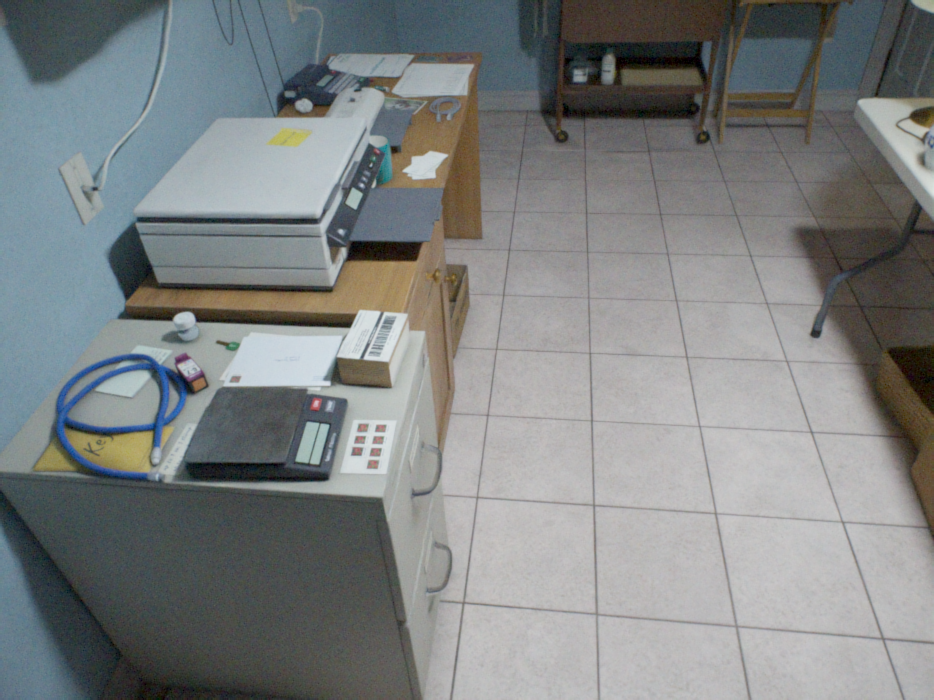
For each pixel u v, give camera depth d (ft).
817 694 4.827
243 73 6.432
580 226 9.700
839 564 5.572
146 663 4.867
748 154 11.137
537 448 6.649
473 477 6.419
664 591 5.466
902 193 9.974
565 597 5.467
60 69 4.080
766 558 5.644
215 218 4.277
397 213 4.894
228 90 6.155
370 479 3.418
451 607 5.449
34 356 3.969
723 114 11.348
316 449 3.477
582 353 7.664
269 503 3.473
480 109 13.022
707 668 4.997
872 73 11.825
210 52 5.812
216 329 4.395
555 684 4.962
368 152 5.192
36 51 3.888
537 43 12.198
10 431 3.814
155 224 4.322
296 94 6.975
